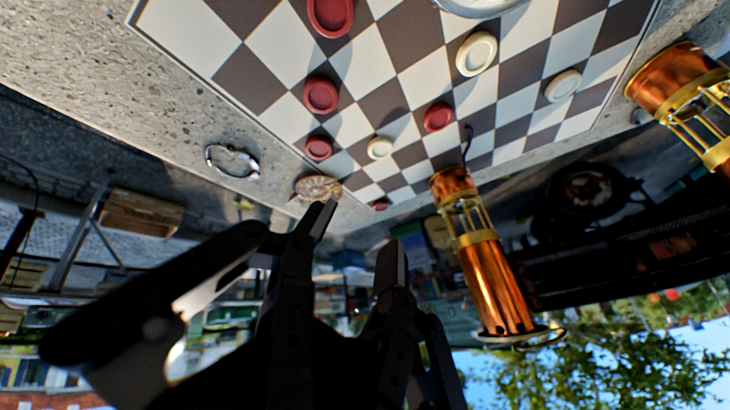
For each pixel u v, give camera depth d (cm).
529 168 168.3
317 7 13.5
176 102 18.6
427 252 211.7
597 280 129.6
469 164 34.1
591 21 16.5
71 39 12.8
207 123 21.0
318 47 16.5
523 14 15.8
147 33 13.7
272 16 14.2
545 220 266.9
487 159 33.5
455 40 17.2
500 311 23.9
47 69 13.9
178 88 17.5
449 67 19.3
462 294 425.7
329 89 18.8
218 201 150.4
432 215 227.7
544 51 18.7
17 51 12.3
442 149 29.9
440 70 19.5
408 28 16.0
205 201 148.0
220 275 6.1
